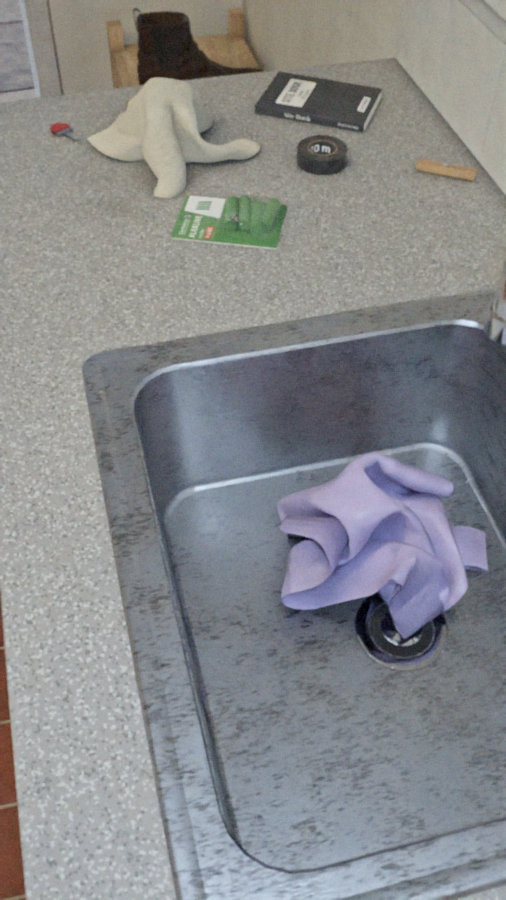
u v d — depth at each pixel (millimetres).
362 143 1092
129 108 1039
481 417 914
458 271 920
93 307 879
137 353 829
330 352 854
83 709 598
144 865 531
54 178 1036
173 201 1004
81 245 948
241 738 759
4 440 761
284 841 702
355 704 781
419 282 908
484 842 538
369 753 751
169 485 917
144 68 1779
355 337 850
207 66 1799
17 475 735
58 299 887
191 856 532
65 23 2039
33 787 562
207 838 540
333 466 964
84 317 869
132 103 1033
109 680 613
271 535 902
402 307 875
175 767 569
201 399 856
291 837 704
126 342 845
